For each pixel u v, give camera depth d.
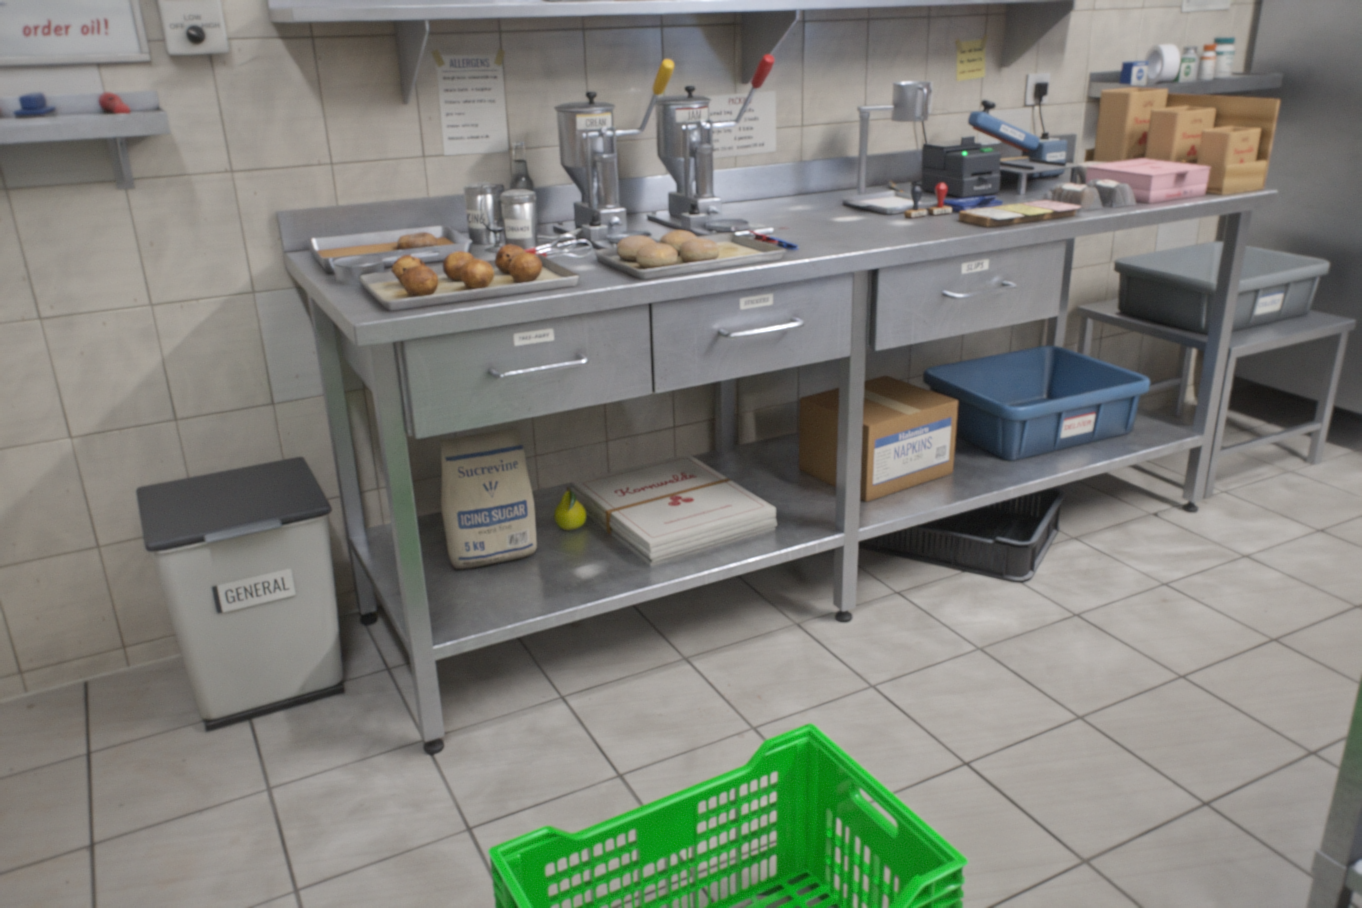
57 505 2.333
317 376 2.500
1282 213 3.542
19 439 2.259
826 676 2.419
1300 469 3.406
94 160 2.162
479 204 2.362
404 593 2.051
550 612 2.229
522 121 2.530
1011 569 2.789
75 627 2.431
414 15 2.096
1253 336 3.138
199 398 2.396
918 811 2.012
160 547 2.095
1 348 2.192
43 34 2.050
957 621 2.620
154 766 2.186
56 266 2.190
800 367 3.135
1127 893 1.820
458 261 2.034
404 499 1.987
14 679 2.408
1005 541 2.758
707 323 2.146
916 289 2.366
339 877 1.893
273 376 2.454
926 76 3.015
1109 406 2.974
